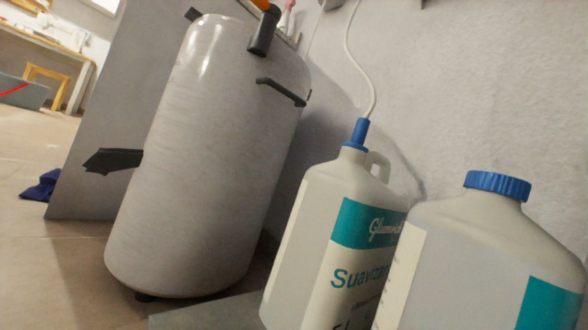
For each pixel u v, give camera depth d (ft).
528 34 1.385
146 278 1.299
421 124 1.698
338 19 2.775
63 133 5.164
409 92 1.839
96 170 1.306
